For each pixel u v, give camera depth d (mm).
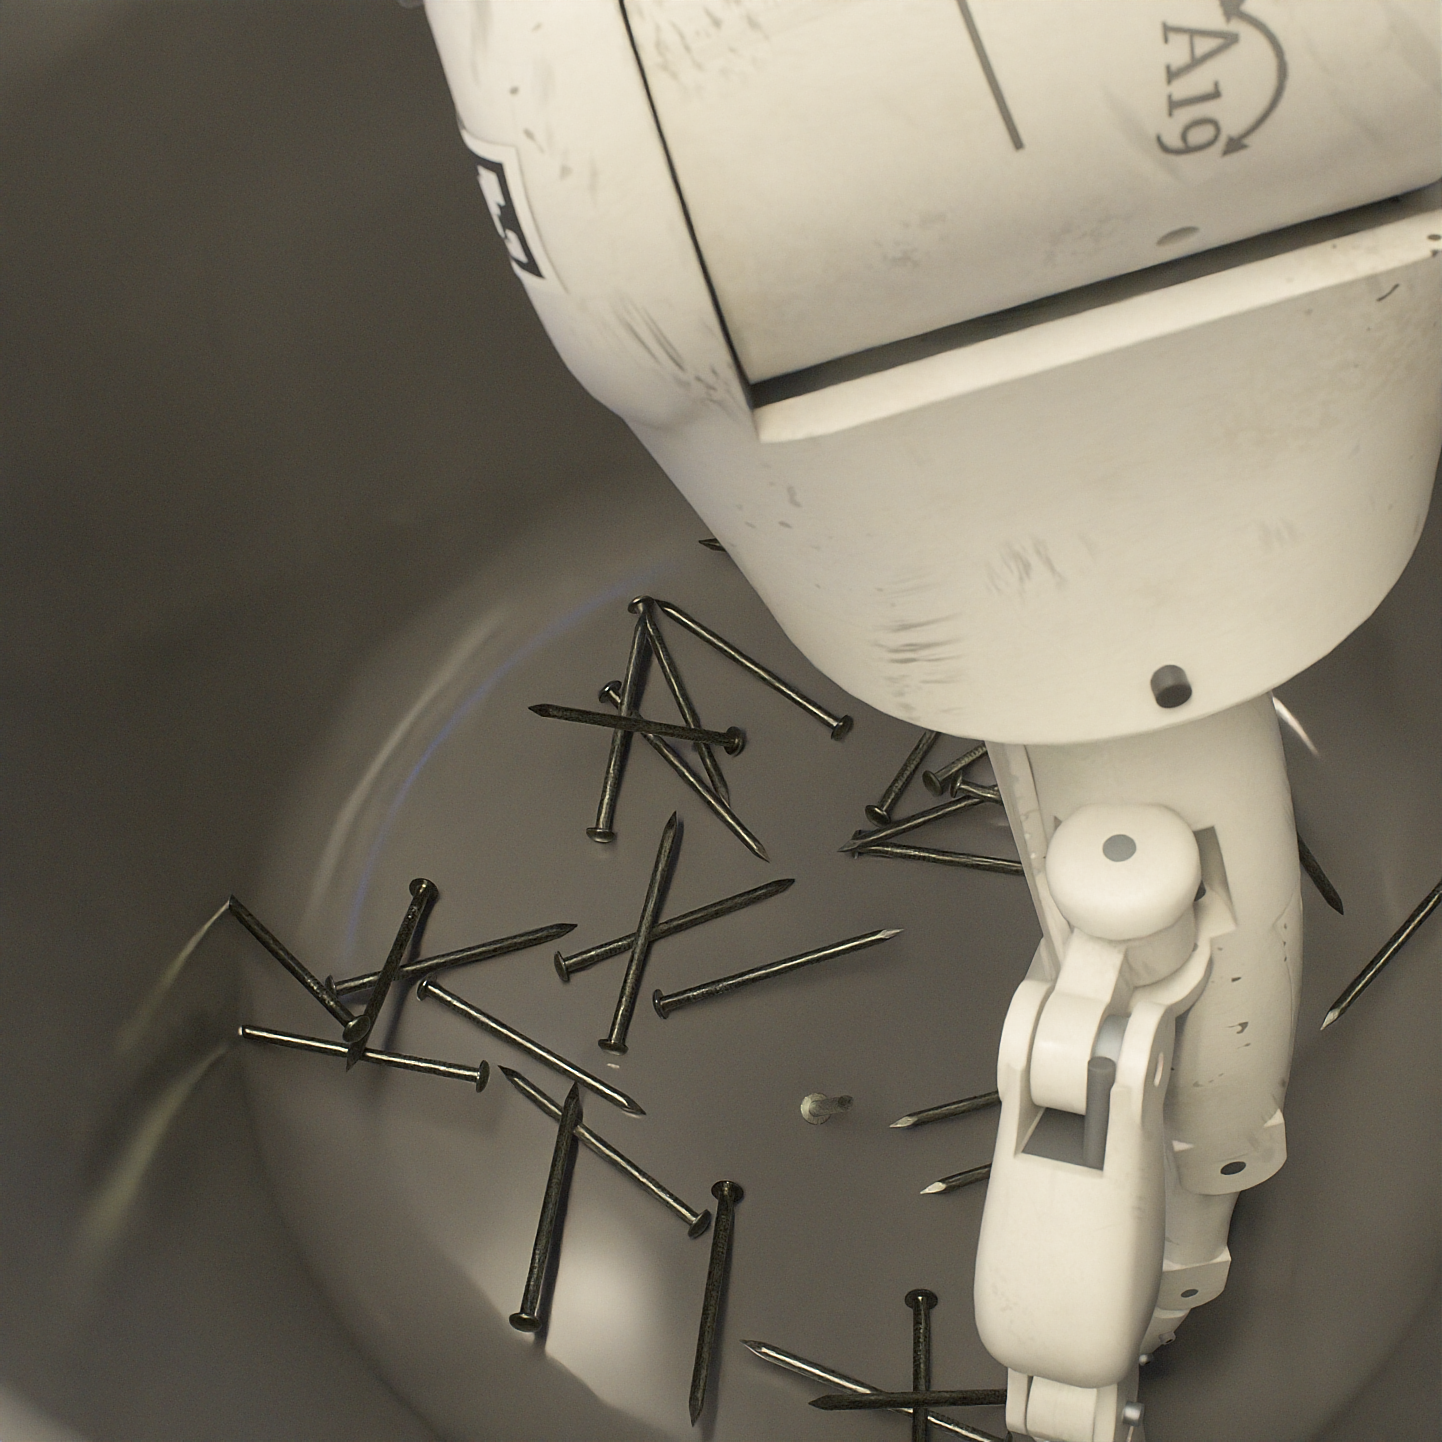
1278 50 170
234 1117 388
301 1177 405
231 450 385
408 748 456
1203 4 167
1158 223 186
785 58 167
